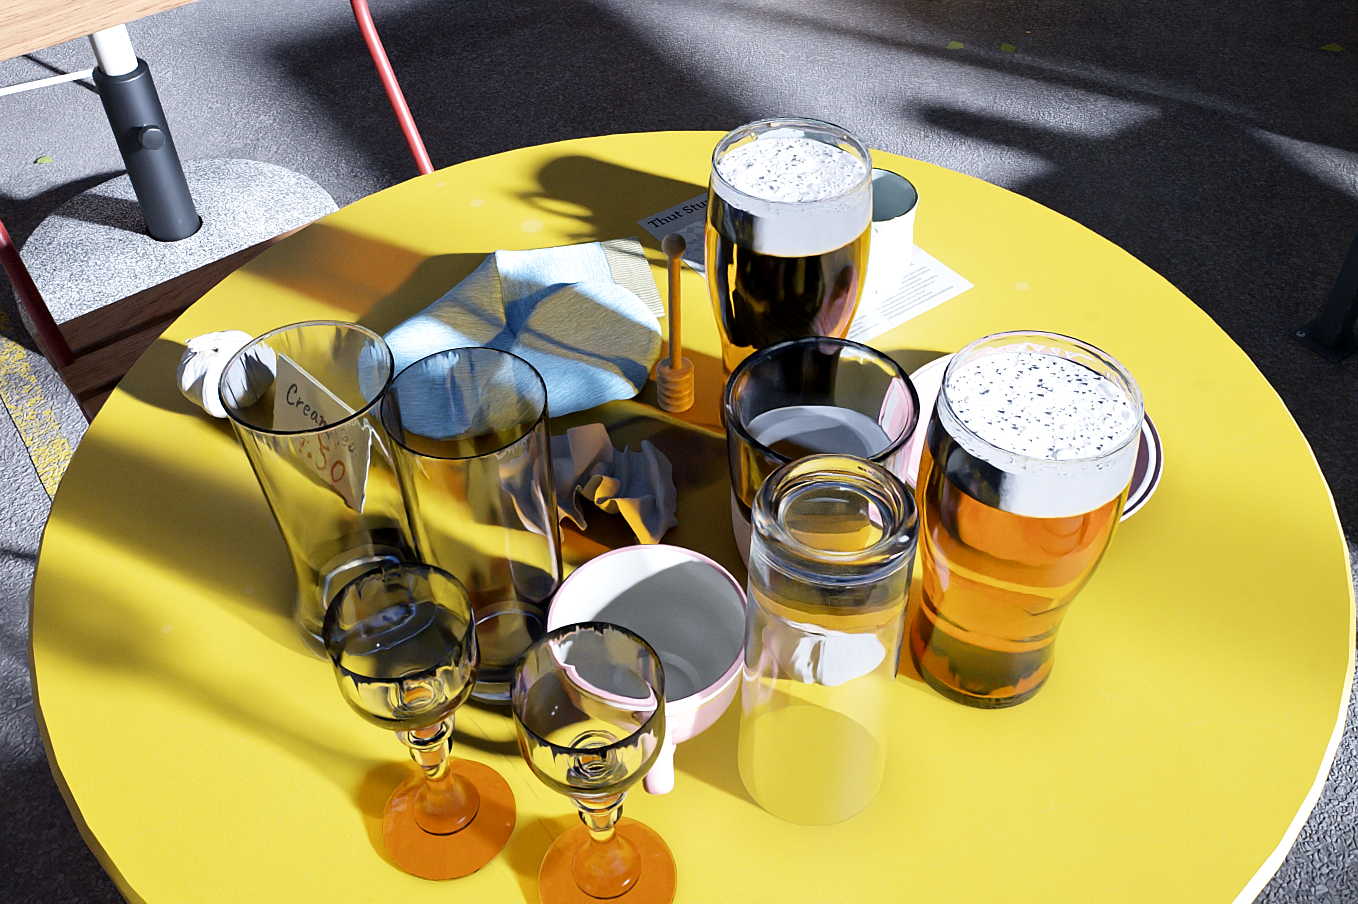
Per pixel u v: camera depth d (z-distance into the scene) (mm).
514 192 878
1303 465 688
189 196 1910
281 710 589
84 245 1938
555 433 713
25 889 1306
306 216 1999
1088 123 2281
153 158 1830
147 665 608
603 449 674
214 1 2648
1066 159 2203
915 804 552
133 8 1132
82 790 563
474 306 765
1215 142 2231
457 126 2305
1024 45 2478
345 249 835
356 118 2327
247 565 650
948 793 555
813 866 533
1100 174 2169
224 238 1934
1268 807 549
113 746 578
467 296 768
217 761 571
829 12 2584
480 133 2288
